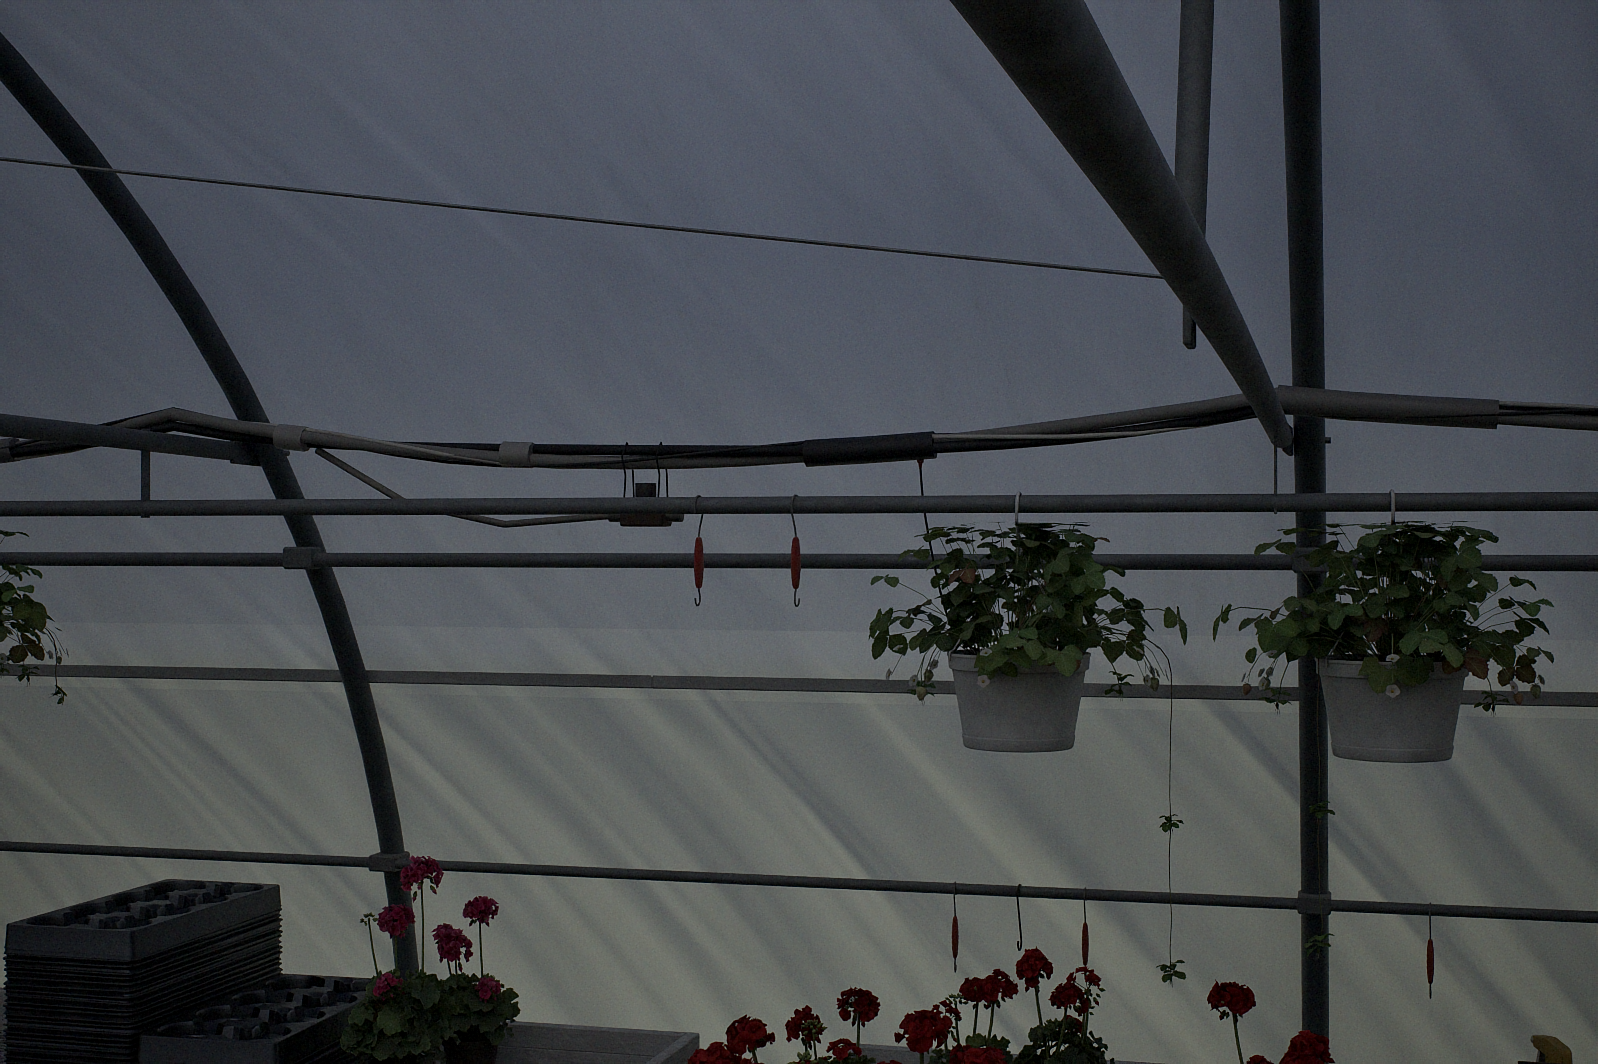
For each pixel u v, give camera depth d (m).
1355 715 3.468
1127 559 4.195
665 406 4.270
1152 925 4.729
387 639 4.903
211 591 4.938
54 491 4.832
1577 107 3.298
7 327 4.442
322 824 5.220
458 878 5.167
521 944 5.169
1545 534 4.057
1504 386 3.834
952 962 4.880
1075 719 3.670
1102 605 4.395
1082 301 3.854
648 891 5.039
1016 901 4.798
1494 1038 4.582
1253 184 3.557
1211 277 1.599
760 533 4.472
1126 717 4.546
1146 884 4.703
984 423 4.141
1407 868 4.534
